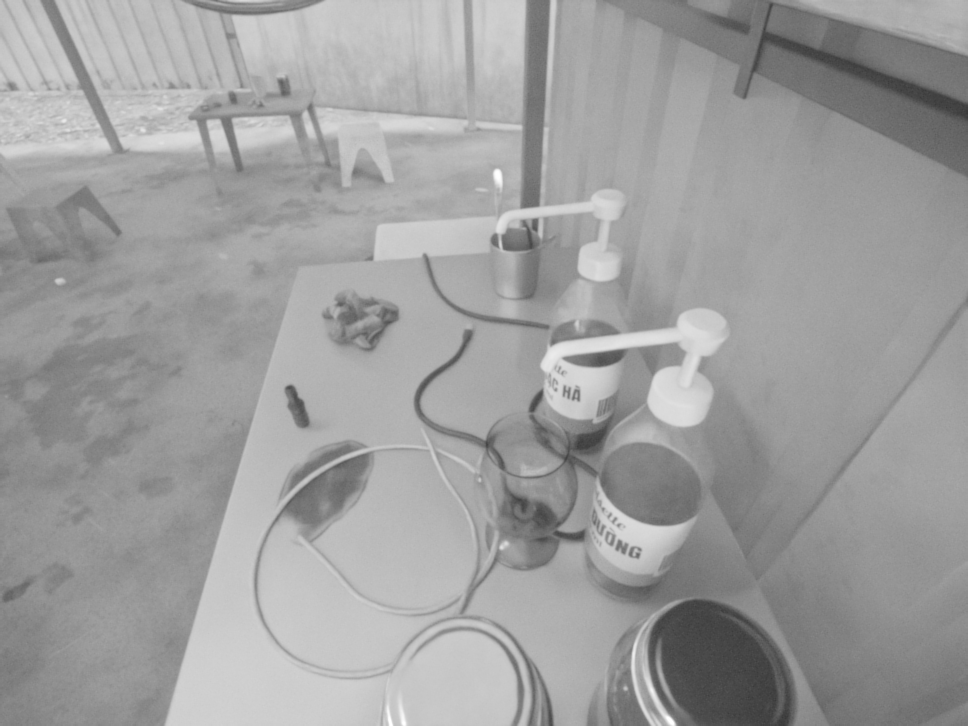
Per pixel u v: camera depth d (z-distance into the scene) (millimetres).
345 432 609
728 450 698
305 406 641
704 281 722
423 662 275
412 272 870
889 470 435
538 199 1731
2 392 1816
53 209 2332
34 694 1101
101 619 1223
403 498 540
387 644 433
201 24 4348
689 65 705
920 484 406
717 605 295
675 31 674
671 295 867
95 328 2090
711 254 697
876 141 418
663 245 844
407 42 3798
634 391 652
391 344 729
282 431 611
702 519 516
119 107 4539
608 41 1004
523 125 1595
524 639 434
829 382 502
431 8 3594
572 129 1317
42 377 1872
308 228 2710
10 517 1434
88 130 4065
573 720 390
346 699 402
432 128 3889
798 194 547
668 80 809
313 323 768
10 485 1515
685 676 267
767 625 439
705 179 729
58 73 4715
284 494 545
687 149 735
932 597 406
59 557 1343
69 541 1377
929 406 392
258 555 491
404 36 3778
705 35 603
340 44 3972
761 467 624
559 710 395
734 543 496
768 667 270
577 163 1300
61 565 1326
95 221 2826
